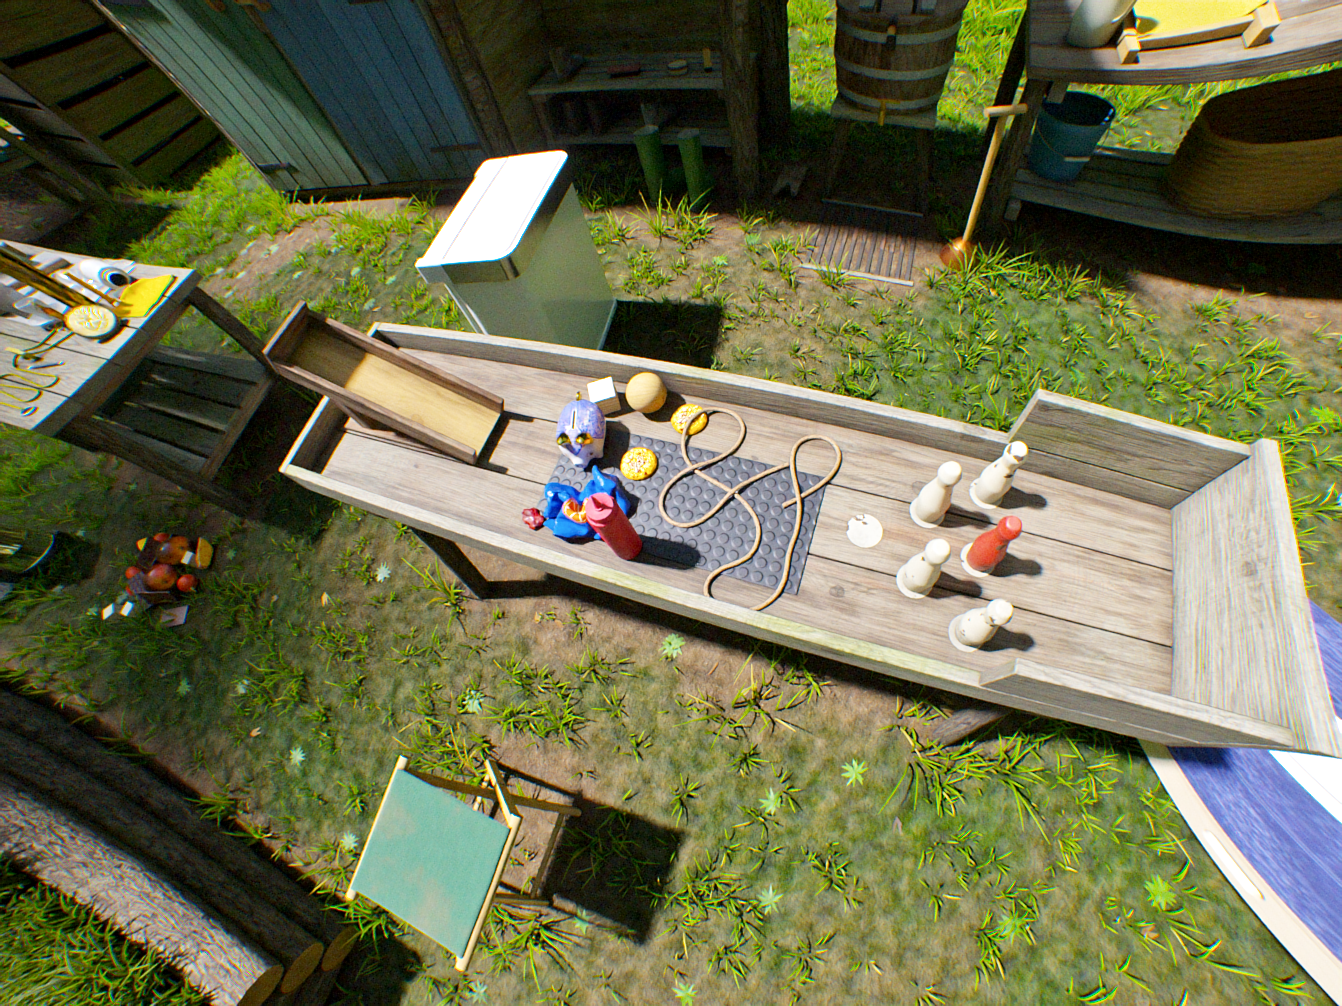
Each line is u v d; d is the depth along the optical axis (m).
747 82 1.747
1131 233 1.916
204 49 2.150
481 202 1.431
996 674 0.656
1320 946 0.829
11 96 3.254
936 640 0.814
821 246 2.056
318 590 1.729
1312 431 1.452
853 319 1.881
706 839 1.266
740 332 1.921
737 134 1.942
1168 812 1.083
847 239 2.063
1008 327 1.783
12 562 1.906
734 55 1.641
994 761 1.239
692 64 2.104
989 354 1.744
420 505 1.059
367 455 1.139
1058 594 0.810
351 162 2.563
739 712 1.390
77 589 1.923
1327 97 1.527
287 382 1.988
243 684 1.594
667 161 2.476
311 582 1.747
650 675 1.464
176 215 3.374
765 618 0.805
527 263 1.375
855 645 0.769
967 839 1.172
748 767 1.328
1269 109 1.563
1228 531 0.674
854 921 1.135
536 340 1.614
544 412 1.109
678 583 0.915
